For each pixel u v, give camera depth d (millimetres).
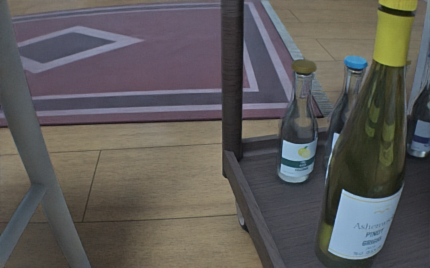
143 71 1200
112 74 1187
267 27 1565
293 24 1622
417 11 1934
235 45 498
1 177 765
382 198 348
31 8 2074
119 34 1526
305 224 482
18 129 379
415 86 738
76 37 1522
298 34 1507
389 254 431
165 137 892
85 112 987
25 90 368
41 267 571
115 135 901
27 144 392
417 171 564
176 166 799
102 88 1105
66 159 822
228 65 513
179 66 1226
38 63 1298
